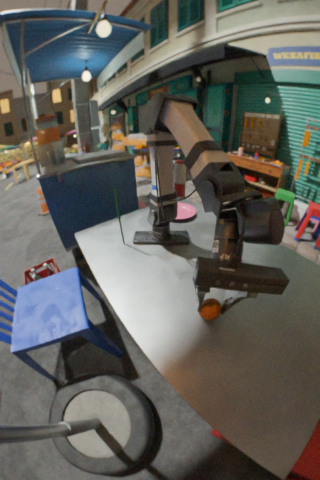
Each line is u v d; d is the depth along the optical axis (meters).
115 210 1.387
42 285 0.704
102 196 1.245
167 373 0.233
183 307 0.354
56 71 1.065
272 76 1.822
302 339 0.256
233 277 0.174
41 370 0.518
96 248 0.525
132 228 0.630
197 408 0.180
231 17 1.498
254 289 0.177
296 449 0.083
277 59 1.561
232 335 0.291
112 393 0.527
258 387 0.196
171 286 0.404
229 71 2.354
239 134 3.029
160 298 0.374
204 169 0.248
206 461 0.317
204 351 0.267
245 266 0.189
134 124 5.610
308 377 0.186
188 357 0.259
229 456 0.324
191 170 0.277
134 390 0.562
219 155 0.253
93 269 0.445
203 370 0.236
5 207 2.775
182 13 1.986
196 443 0.401
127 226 0.642
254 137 2.681
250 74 2.086
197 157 0.254
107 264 0.464
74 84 1.649
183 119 0.257
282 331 0.282
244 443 0.119
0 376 0.490
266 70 1.828
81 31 0.557
